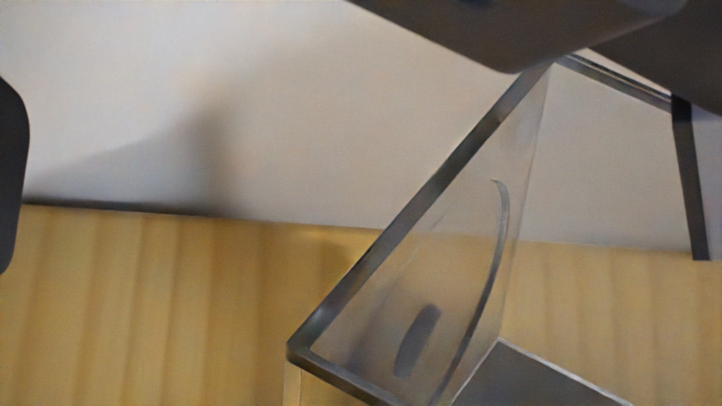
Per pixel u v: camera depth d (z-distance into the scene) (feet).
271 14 0.938
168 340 0.963
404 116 0.996
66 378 0.937
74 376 0.938
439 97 0.983
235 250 1.020
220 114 1.000
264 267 1.012
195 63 0.968
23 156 0.566
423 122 0.999
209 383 0.942
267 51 0.959
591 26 0.292
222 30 0.948
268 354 0.961
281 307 0.989
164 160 1.032
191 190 1.052
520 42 0.300
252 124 1.005
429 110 0.991
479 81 0.972
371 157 1.024
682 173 0.410
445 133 1.006
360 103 0.989
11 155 0.557
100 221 1.030
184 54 0.963
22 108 0.566
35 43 0.960
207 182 1.046
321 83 0.977
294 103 0.991
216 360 0.955
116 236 1.022
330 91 0.982
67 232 1.021
